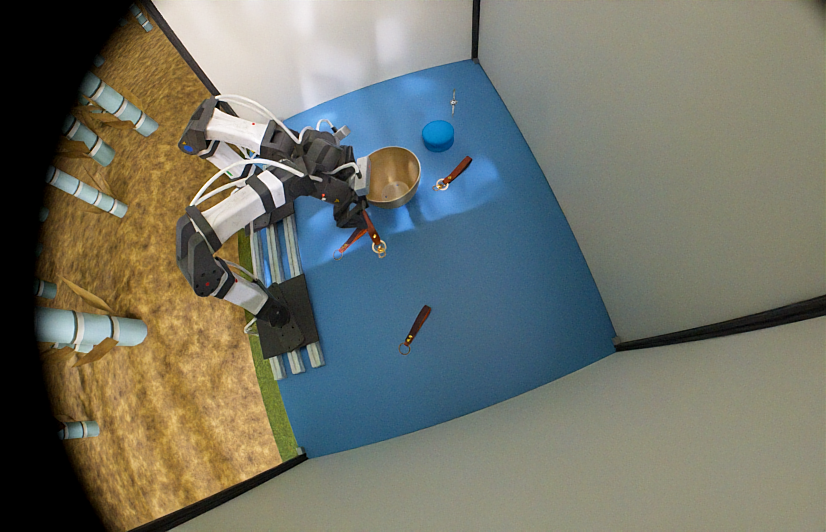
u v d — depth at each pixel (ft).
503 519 0.659
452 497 0.904
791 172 0.805
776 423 0.469
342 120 3.283
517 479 0.896
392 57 3.142
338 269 2.878
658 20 1.051
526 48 2.355
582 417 1.303
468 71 3.519
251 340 4.976
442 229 3.004
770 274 1.064
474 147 3.231
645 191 1.792
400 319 2.801
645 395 1.193
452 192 3.097
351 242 2.896
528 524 0.597
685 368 1.260
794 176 0.798
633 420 0.988
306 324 2.629
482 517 0.703
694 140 1.248
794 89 0.641
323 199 2.102
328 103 3.350
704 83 1.025
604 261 2.640
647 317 2.243
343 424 2.560
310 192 1.897
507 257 2.968
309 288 2.824
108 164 4.002
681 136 1.319
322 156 1.885
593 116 1.975
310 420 2.545
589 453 0.883
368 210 3.023
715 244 1.370
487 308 2.855
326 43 2.567
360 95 3.383
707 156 1.212
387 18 2.583
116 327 2.945
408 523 0.770
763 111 0.815
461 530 0.658
